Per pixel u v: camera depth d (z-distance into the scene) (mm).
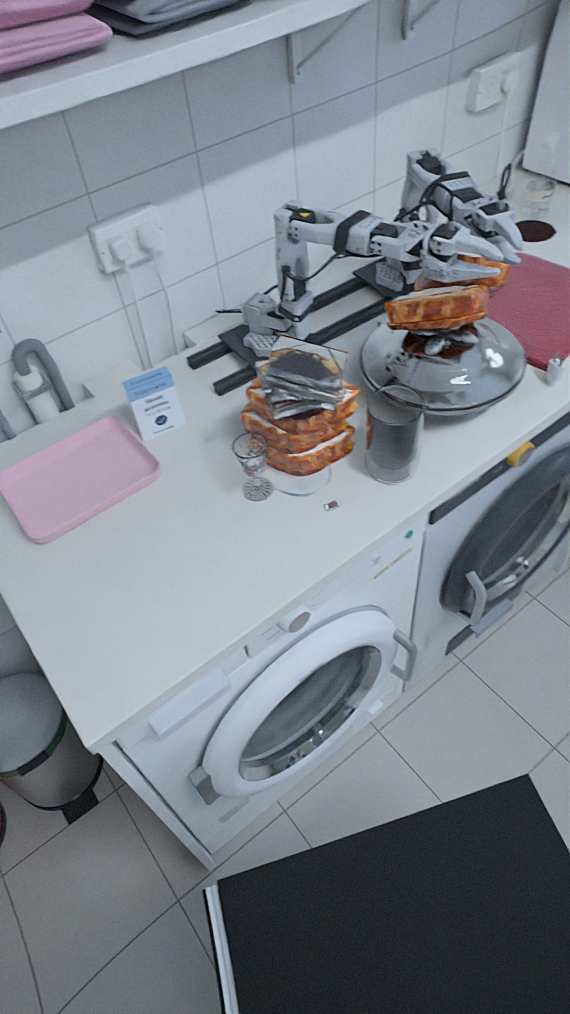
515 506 1197
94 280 1060
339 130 1184
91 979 1321
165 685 759
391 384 964
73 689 767
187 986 1296
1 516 961
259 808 1444
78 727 735
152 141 984
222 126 1039
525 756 1521
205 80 979
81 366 1139
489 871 716
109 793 1555
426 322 940
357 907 705
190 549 888
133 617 825
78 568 884
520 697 1615
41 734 1330
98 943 1356
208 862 1381
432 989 656
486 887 706
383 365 989
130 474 990
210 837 1352
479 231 865
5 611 1376
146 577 864
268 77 1039
